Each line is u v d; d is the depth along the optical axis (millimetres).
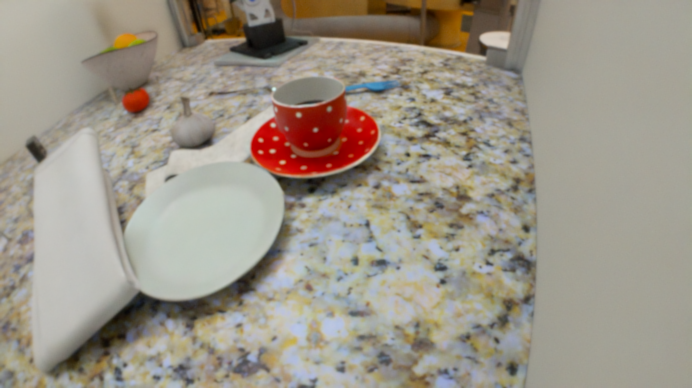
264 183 289
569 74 225
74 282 186
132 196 322
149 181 333
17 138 486
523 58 480
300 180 314
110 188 274
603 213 132
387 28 2499
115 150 410
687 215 69
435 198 282
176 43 822
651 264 83
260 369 184
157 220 278
